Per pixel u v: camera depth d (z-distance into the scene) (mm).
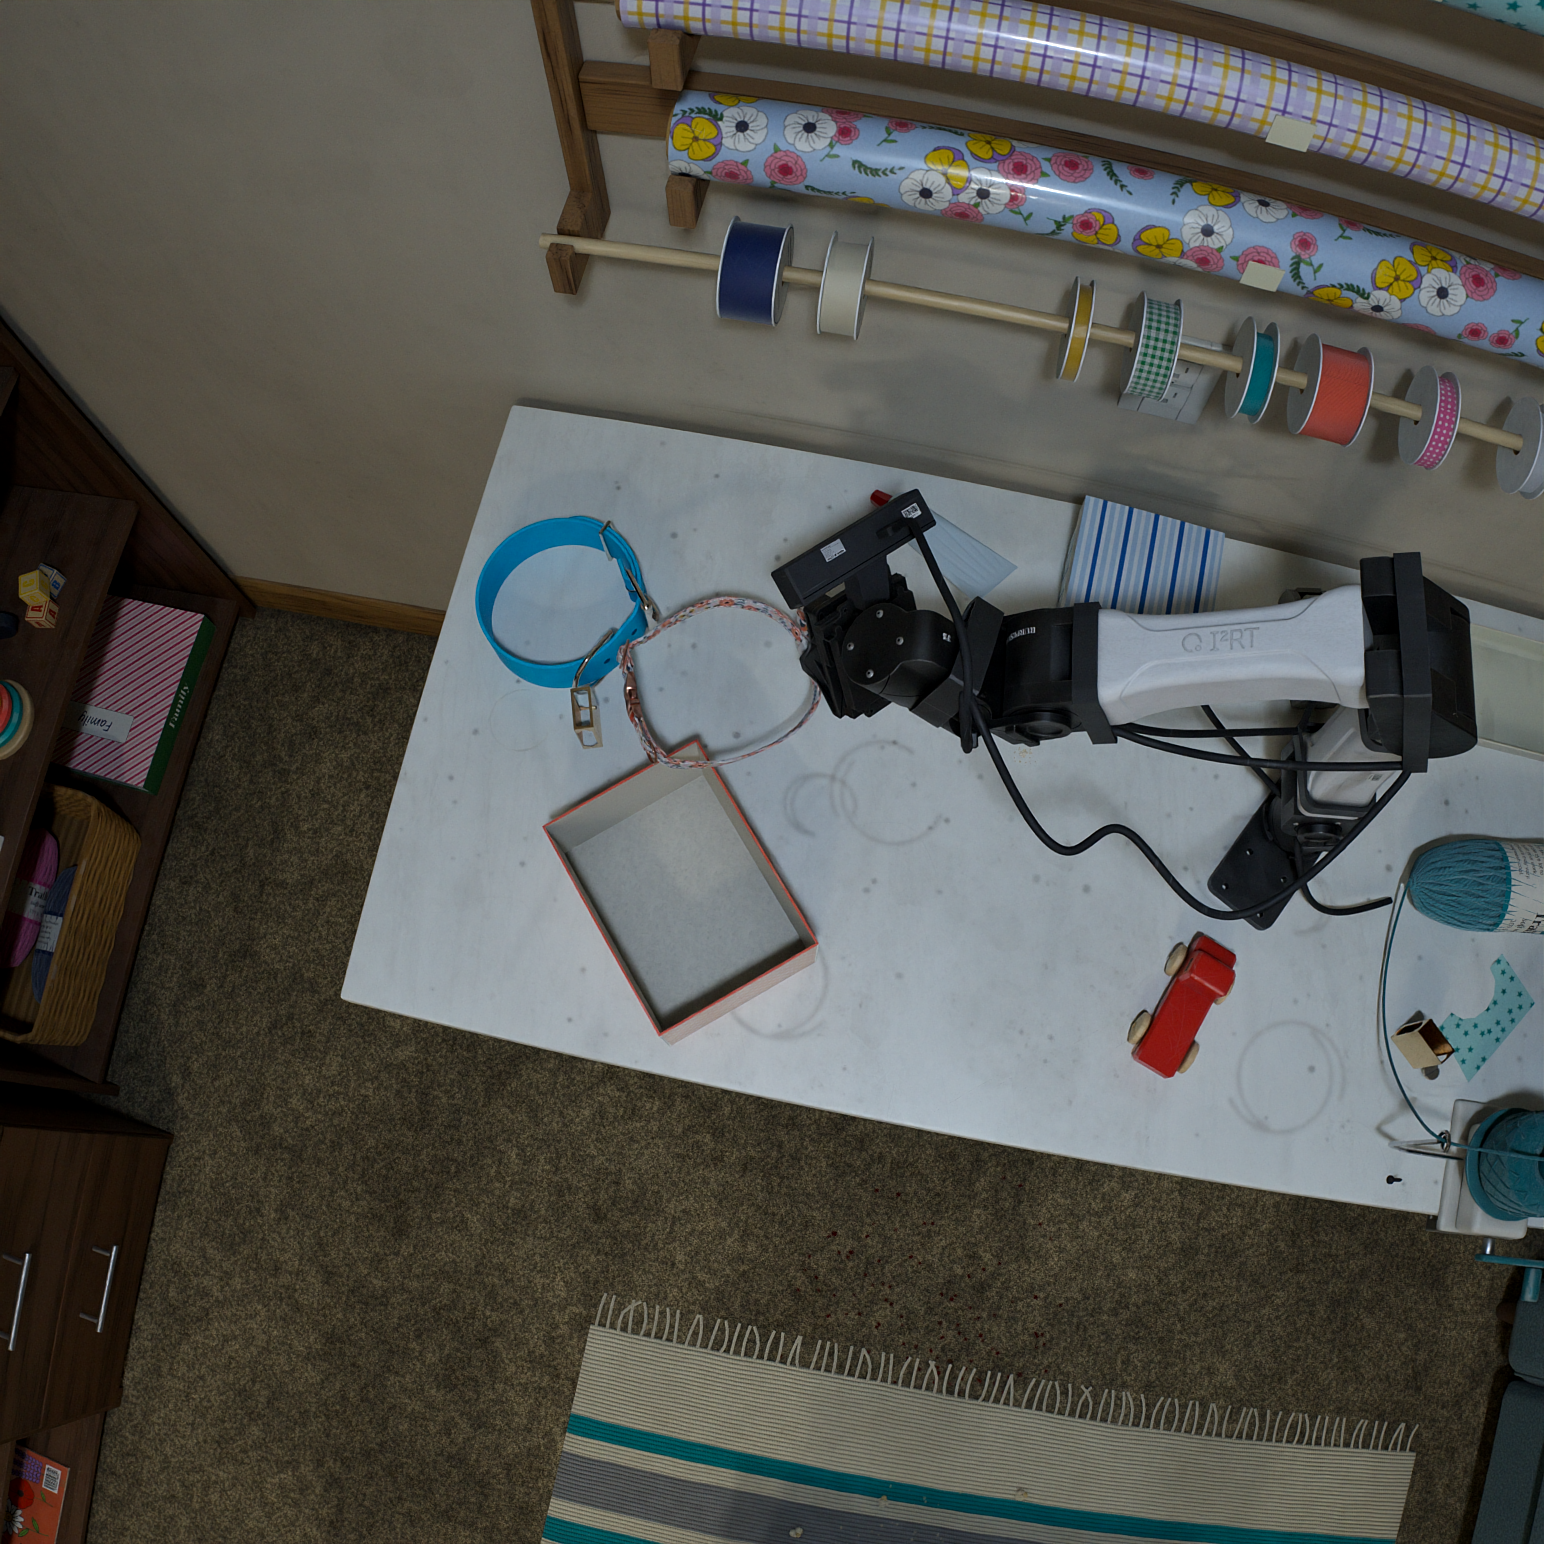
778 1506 1700
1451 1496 1667
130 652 1904
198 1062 1873
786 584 903
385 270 1104
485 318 1157
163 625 1914
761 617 1212
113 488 1615
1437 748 786
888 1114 1100
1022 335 1024
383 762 1983
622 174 928
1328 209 770
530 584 1226
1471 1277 1752
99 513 1639
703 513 1240
